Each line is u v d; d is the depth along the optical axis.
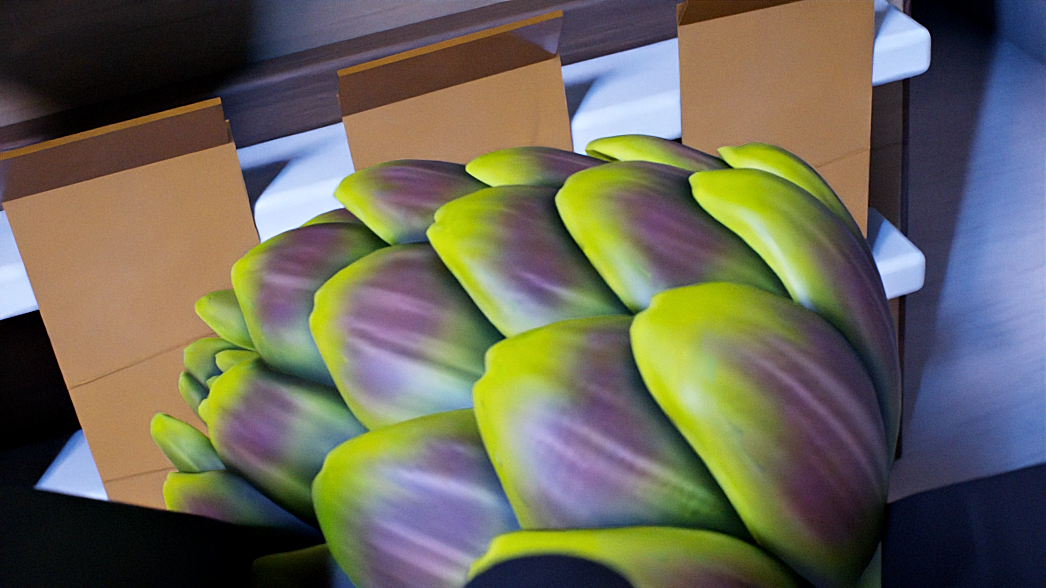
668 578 0.138
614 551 0.138
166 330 0.326
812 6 0.335
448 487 0.148
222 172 0.311
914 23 0.352
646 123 0.337
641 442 0.144
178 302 0.323
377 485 0.149
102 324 0.320
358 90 0.305
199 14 0.337
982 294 0.555
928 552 0.148
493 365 0.148
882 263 0.382
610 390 0.145
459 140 0.324
